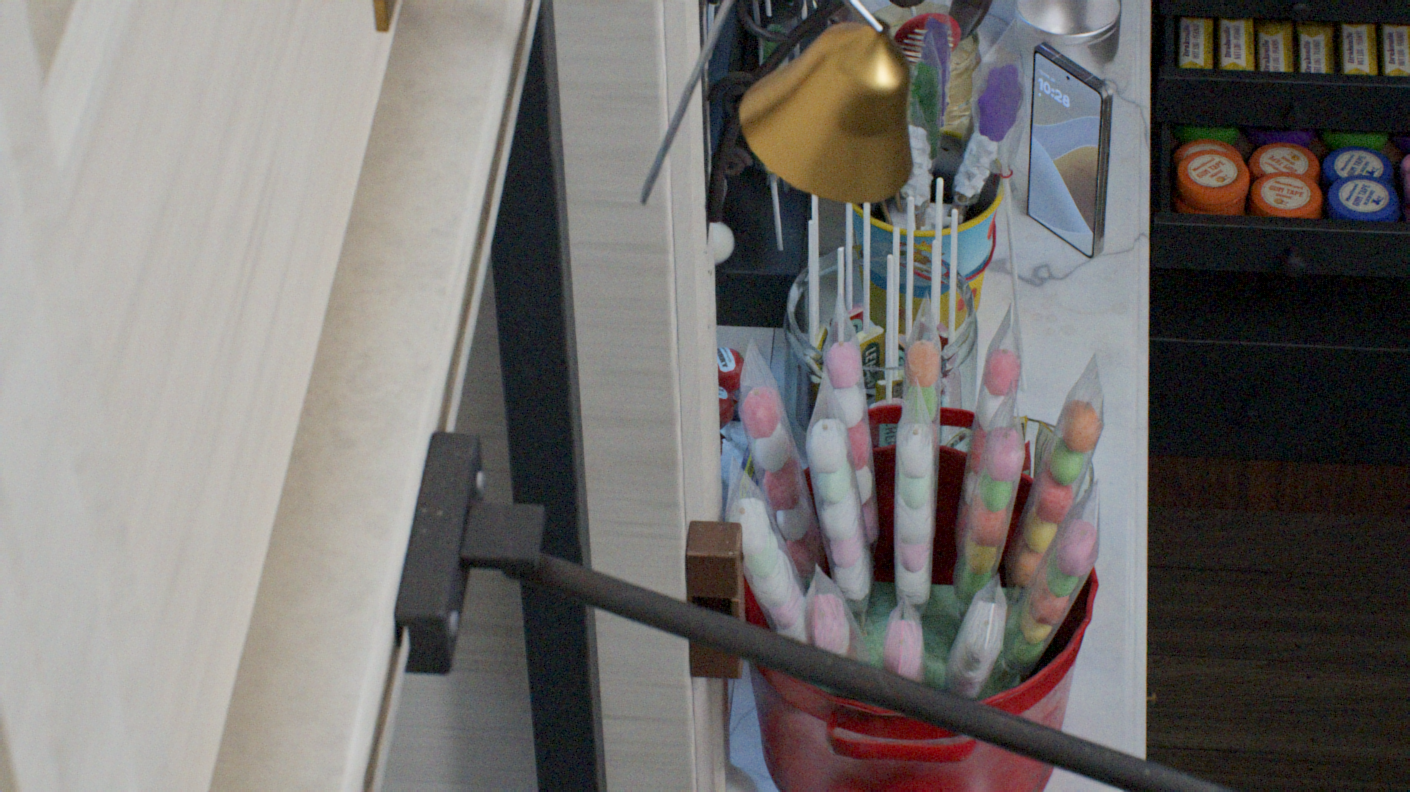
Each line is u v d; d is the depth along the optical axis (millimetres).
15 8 604
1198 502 4022
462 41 1303
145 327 956
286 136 1126
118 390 930
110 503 683
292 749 1066
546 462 1977
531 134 1820
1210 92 3448
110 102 909
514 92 1316
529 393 1943
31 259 634
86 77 779
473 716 2169
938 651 2332
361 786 1072
